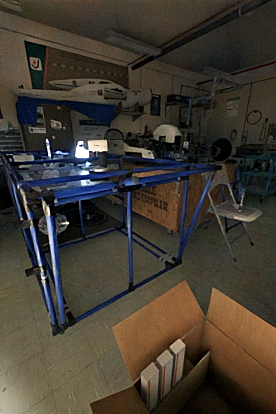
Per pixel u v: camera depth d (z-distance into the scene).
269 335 0.624
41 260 0.850
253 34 4.019
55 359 1.003
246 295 1.402
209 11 3.285
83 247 2.055
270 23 3.643
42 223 1.888
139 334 0.689
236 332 0.722
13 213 3.048
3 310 1.297
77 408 0.818
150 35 3.992
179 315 0.789
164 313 0.767
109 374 0.936
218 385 0.856
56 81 3.962
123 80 4.829
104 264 1.769
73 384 0.899
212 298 0.788
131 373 0.621
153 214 2.395
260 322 0.641
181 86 5.977
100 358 1.006
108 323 1.198
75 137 4.517
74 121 4.404
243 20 3.543
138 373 0.629
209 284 1.512
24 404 0.833
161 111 5.844
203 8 3.208
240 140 6.487
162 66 5.423
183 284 0.872
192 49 4.659
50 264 1.777
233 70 6.104
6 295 1.424
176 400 0.742
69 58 3.988
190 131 6.857
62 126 3.812
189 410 0.805
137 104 4.595
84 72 4.237
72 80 4.134
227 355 0.776
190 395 0.835
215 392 0.861
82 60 4.146
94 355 1.020
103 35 4.001
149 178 0.803
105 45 4.355
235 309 0.710
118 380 0.913
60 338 1.110
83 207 2.859
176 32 3.916
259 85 5.719
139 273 1.645
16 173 0.913
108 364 0.978
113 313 1.267
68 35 3.879
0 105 3.543
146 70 5.154
